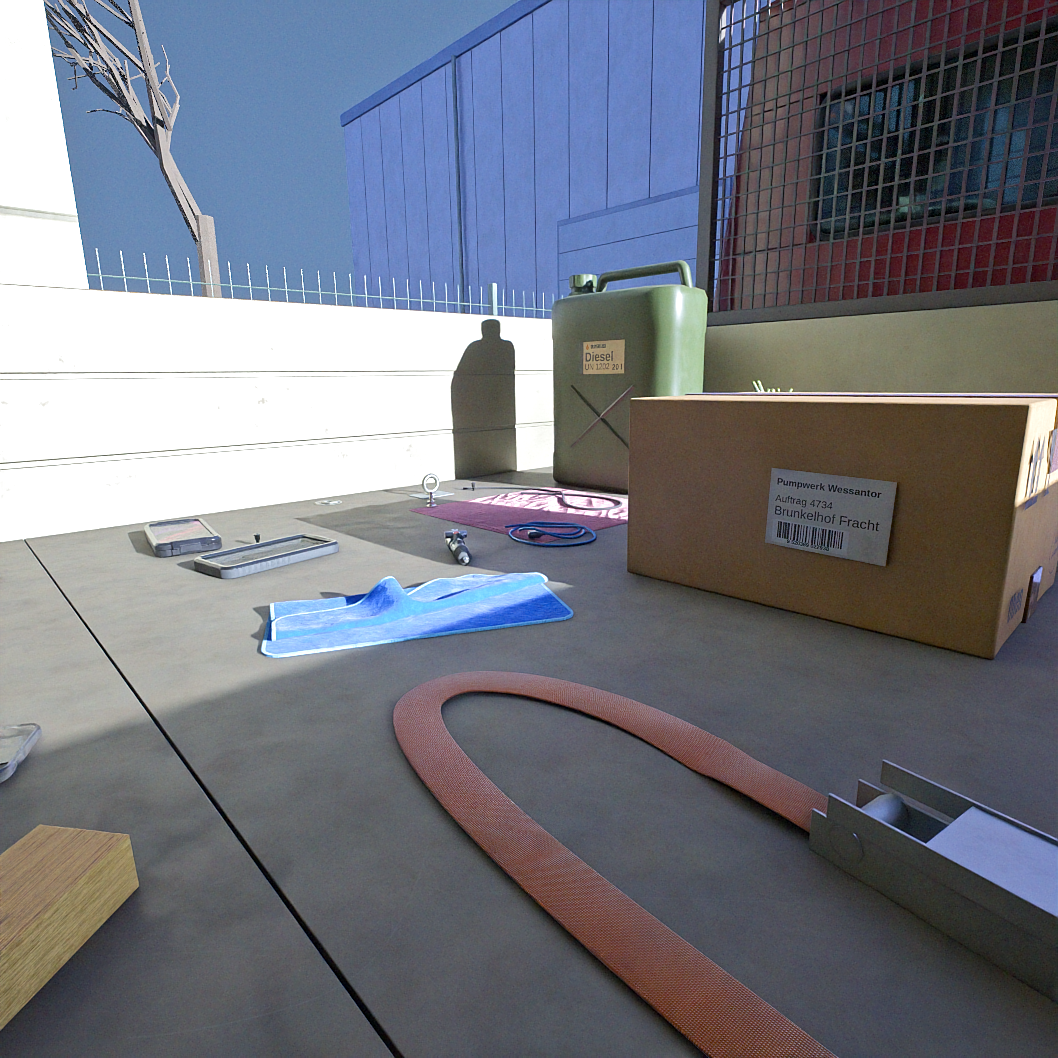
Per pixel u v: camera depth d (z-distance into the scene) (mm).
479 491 1477
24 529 1087
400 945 295
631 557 841
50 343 1072
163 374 1190
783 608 704
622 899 312
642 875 334
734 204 2072
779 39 1892
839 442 633
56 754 451
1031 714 484
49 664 597
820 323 1891
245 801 398
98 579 854
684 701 511
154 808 392
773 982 274
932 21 1681
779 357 1996
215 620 701
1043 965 265
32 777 425
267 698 526
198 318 1212
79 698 531
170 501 1228
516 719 488
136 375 1162
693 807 386
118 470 1164
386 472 1526
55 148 1691
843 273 1869
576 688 524
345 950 293
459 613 704
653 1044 249
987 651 575
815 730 467
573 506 1263
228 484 1293
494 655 602
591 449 1460
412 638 640
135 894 326
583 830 368
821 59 1819
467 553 888
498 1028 256
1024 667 561
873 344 1797
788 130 1984
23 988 268
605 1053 246
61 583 840
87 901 299
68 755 450
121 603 760
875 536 622
